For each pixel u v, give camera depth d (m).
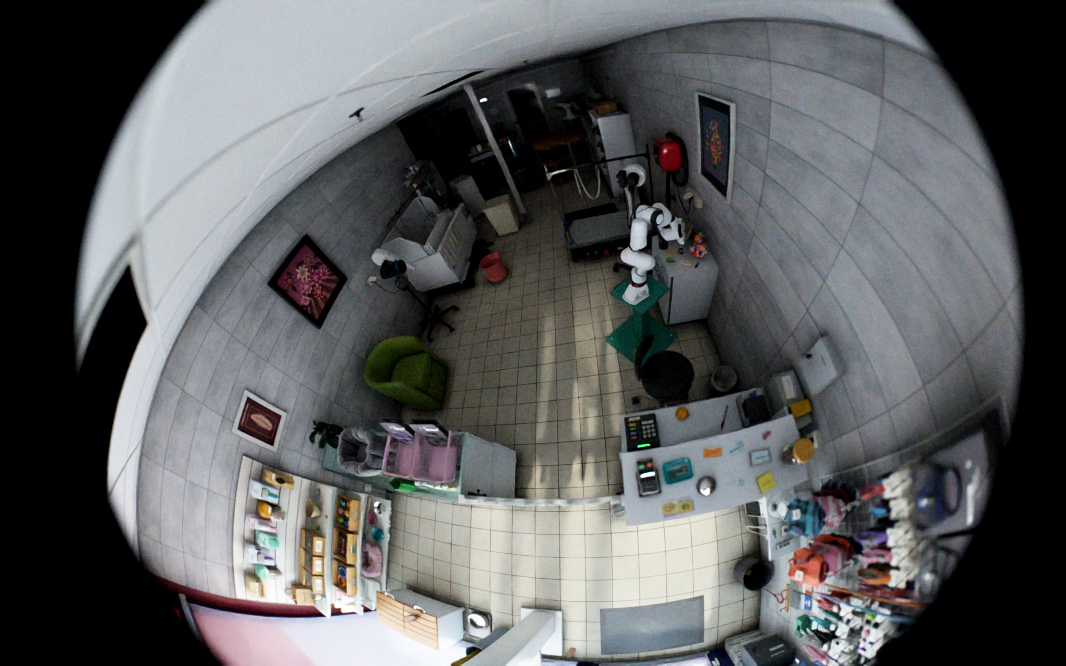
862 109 0.237
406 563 1.767
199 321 0.817
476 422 2.570
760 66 0.566
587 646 1.054
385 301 3.017
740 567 1.080
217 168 0.177
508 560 1.688
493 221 4.232
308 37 0.101
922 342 0.258
